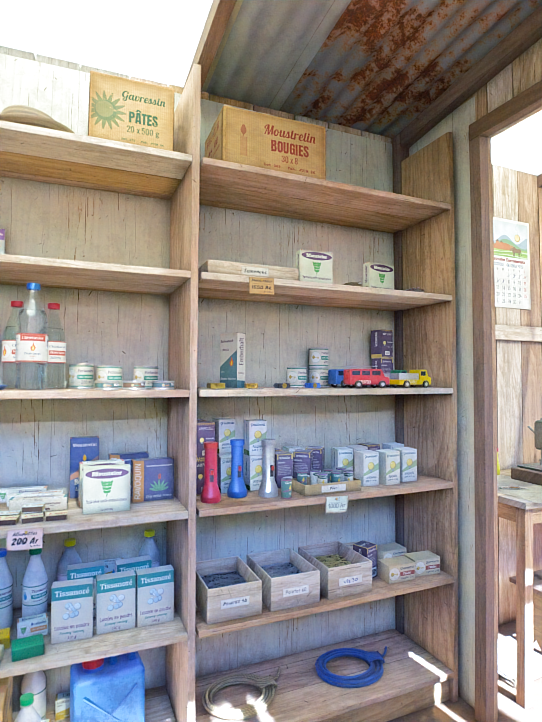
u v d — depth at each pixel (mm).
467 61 1651
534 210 2399
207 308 1704
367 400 1956
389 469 1650
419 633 1841
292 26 1482
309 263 1588
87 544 1519
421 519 1848
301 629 1803
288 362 1822
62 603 1255
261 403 1772
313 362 1783
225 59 1611
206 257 1710
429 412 1821
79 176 1462
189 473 1329
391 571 1631
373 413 1966
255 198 1644
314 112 1904
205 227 1712
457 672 1679
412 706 1622
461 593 1708
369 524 1939
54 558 1480
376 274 1758
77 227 1542
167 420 1634
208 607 1356
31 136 1214
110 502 1305
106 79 1327
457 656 1681
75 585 1268
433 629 1771
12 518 1186
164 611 1365
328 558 1718
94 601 1391
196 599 1470
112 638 1277
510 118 1515
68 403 1513
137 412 1596
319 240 1895
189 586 1317
